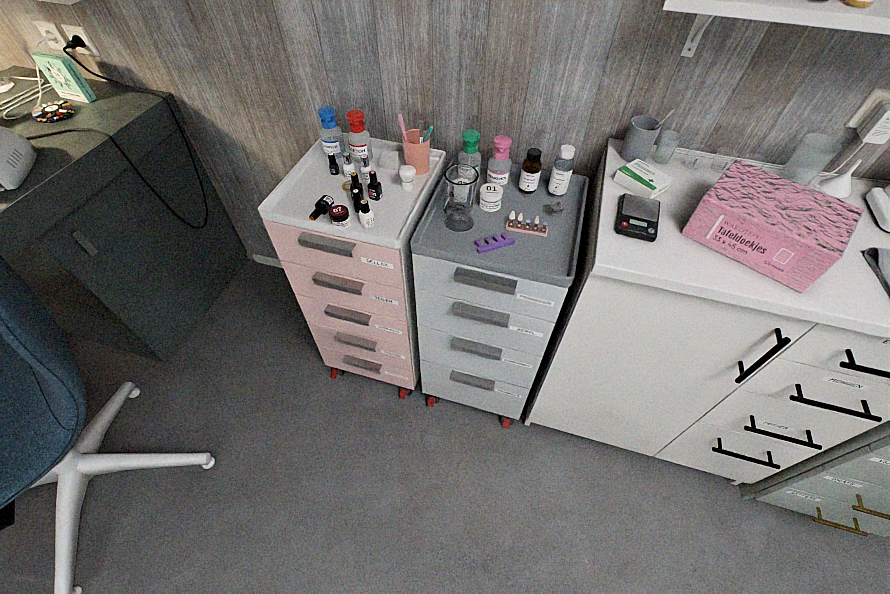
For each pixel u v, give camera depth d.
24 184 1.090
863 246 0.837
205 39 1.212
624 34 0.910
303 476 1.418
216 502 1.367
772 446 1.136
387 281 1.079
